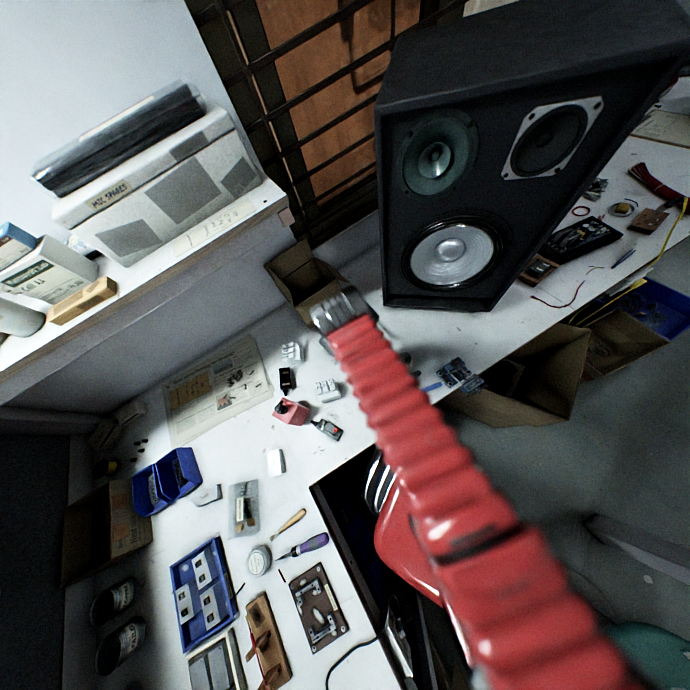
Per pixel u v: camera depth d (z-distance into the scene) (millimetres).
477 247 603
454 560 133
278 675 573
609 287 779
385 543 635
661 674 648
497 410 1044
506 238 534
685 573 756
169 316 846
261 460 819
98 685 664
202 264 464
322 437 801
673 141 952
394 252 659
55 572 725
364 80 644
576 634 110
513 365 1229
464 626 131
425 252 659
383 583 1009
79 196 370
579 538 1121
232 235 446
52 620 668
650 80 296
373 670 549
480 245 590
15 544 692
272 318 1081
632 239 828
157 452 932
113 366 889
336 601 610
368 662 556
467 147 400
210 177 421
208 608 649
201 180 417
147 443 961
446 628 1104
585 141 361
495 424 1315
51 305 475
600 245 826
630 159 970
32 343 434
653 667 656
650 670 655
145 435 980
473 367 778
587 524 1115
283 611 634
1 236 368
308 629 587
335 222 948
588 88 313
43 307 480
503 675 114
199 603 680
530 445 1316
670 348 1346
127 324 481
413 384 195
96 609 693
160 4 388
